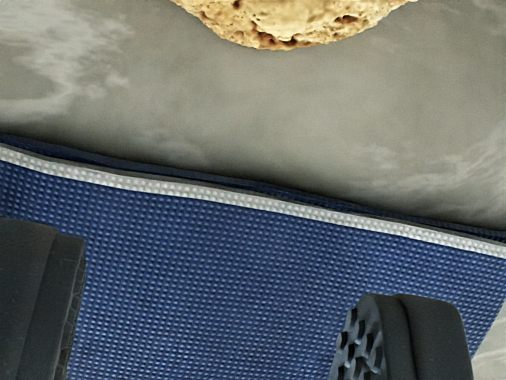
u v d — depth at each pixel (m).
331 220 0.208
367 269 0.216
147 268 0.205
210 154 0.203
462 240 0.214
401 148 0.208
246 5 0.175
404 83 0.200
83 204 0.195
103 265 0.203
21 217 0.196
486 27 0.195
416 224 0.212
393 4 0.183
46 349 0.091
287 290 0.216
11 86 0.188
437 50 0.196
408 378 0.101
